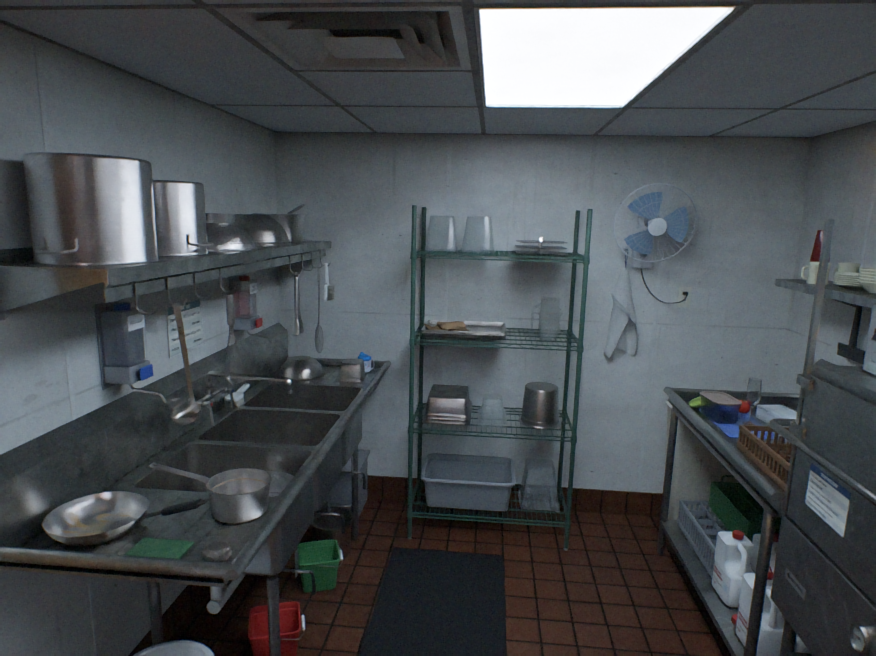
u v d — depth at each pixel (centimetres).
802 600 175.7
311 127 315.9
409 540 329.3
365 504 369.3
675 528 309.6
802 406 180.9
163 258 180.9
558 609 273.7
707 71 182.7
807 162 317.9
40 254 152.4
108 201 151.8
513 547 324.8
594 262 338.4
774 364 339.7
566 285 342.3
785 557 186.5
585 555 318.6
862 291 238.2
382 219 345.0
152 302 225.2
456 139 332.7
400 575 295.9
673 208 328.8
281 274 357.0
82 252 150.9
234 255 212.6
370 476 375.7
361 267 351.6
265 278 336.8
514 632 257.7
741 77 188.2
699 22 141.2
